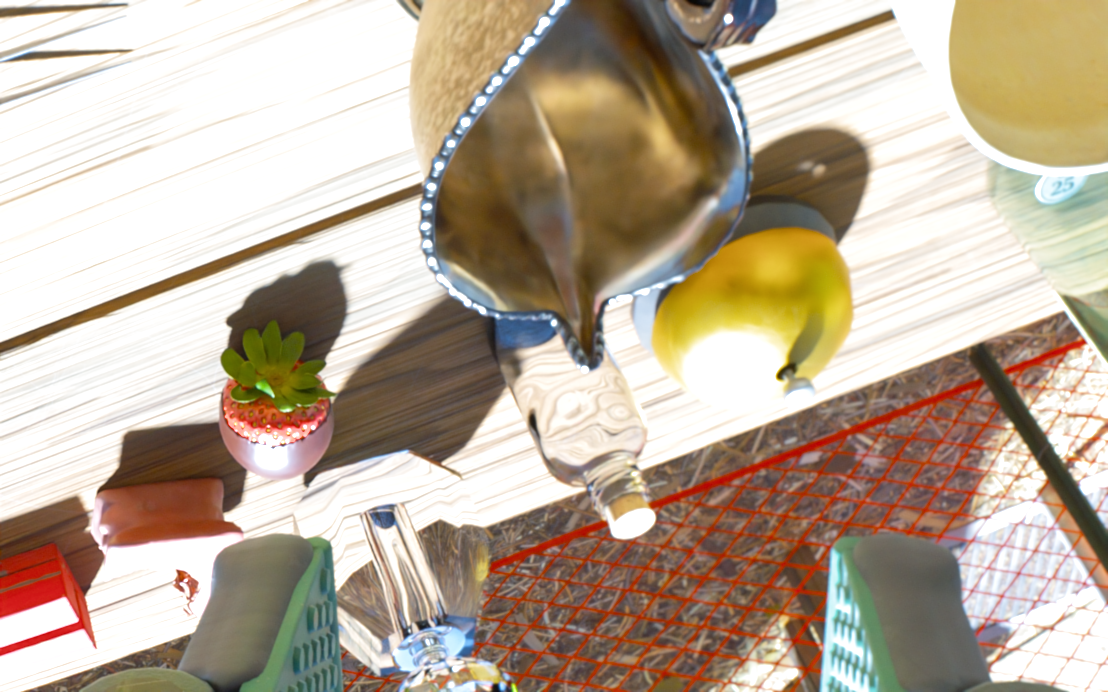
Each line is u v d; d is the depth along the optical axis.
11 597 0.680
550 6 0.401
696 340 0.606
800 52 0.558
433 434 0.681
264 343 0.612
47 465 0.653
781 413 0.714
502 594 2.521
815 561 2.558
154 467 0.665
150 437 0.651
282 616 0.181
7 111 0.521
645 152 0.478
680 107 0.468
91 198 0.554
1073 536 2.527
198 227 0.572
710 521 2.477
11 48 0.495
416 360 0.644
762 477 2.414
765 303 0.591
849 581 0.170
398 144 0.558
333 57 0.526
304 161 0.557
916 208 0.627
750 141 0.446
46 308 0.589
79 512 0.679
